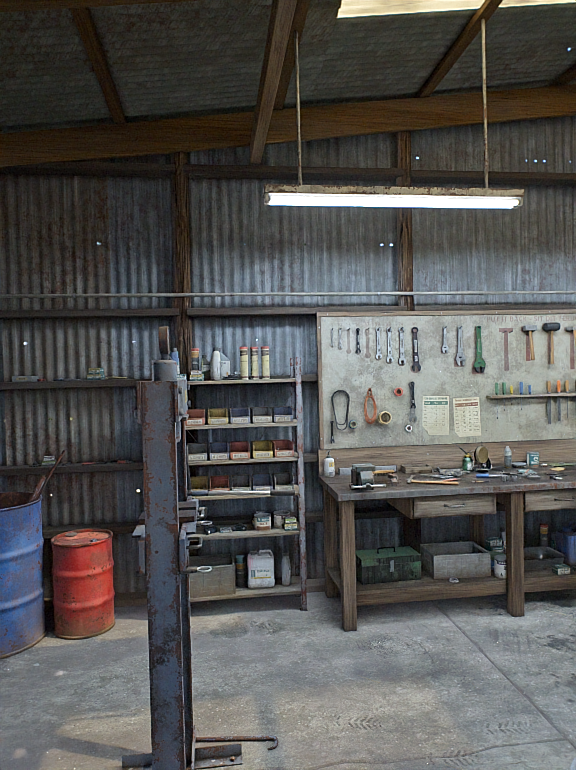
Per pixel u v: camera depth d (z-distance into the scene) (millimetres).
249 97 4047
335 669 3140
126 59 3349
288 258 4358
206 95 3929
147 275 4223
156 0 2452
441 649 3335
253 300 4319
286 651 3358
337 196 3260
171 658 1780
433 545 4137
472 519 4297
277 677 3072
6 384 3946
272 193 3176
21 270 4090
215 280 4274
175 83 3692
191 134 4083
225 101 4037
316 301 4381
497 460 4398
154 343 4219
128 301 4203
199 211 4262
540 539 4311
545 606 3900
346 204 3296
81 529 3924
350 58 3738
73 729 2661
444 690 2907
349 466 4246
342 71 3892
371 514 4299
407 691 2907
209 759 2420
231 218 4287
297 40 3215
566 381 4429
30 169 3983
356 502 4445
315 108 4198
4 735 2629
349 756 2425
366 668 3142
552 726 2601
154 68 3468
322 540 4412
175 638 1781
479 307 4390
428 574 3958
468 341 4359
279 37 2604
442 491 3618
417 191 3274
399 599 3720
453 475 4005
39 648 3474
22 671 3204
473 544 4157
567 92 4457
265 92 3108
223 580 3881
